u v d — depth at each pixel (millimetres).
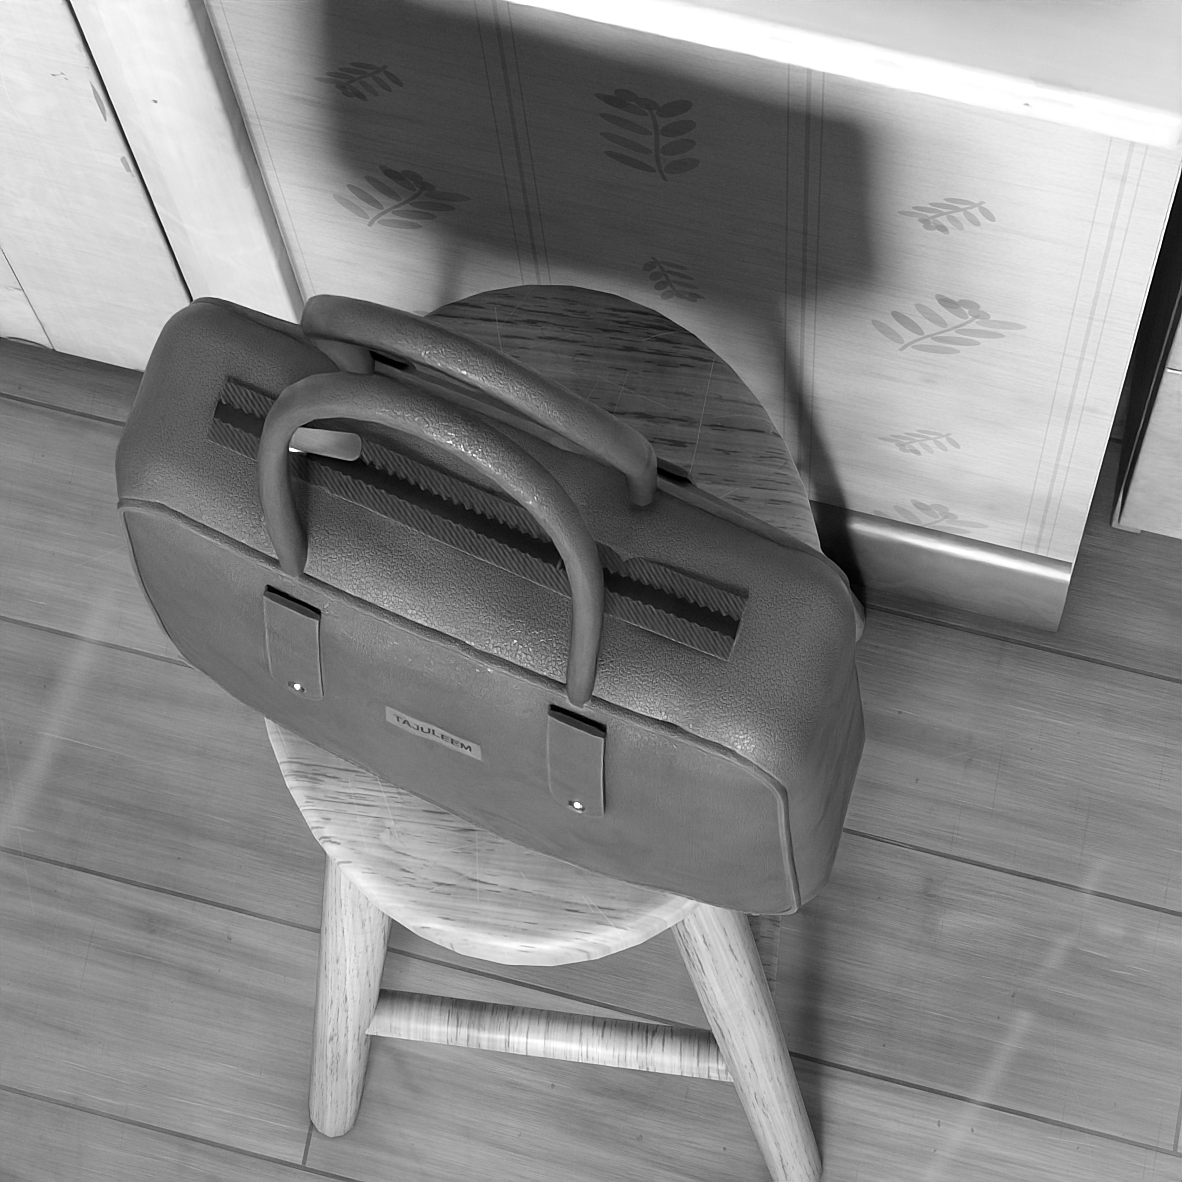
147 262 1718
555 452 1202
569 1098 1790
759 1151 1777
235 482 1198
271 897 1825
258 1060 1805
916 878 1806
